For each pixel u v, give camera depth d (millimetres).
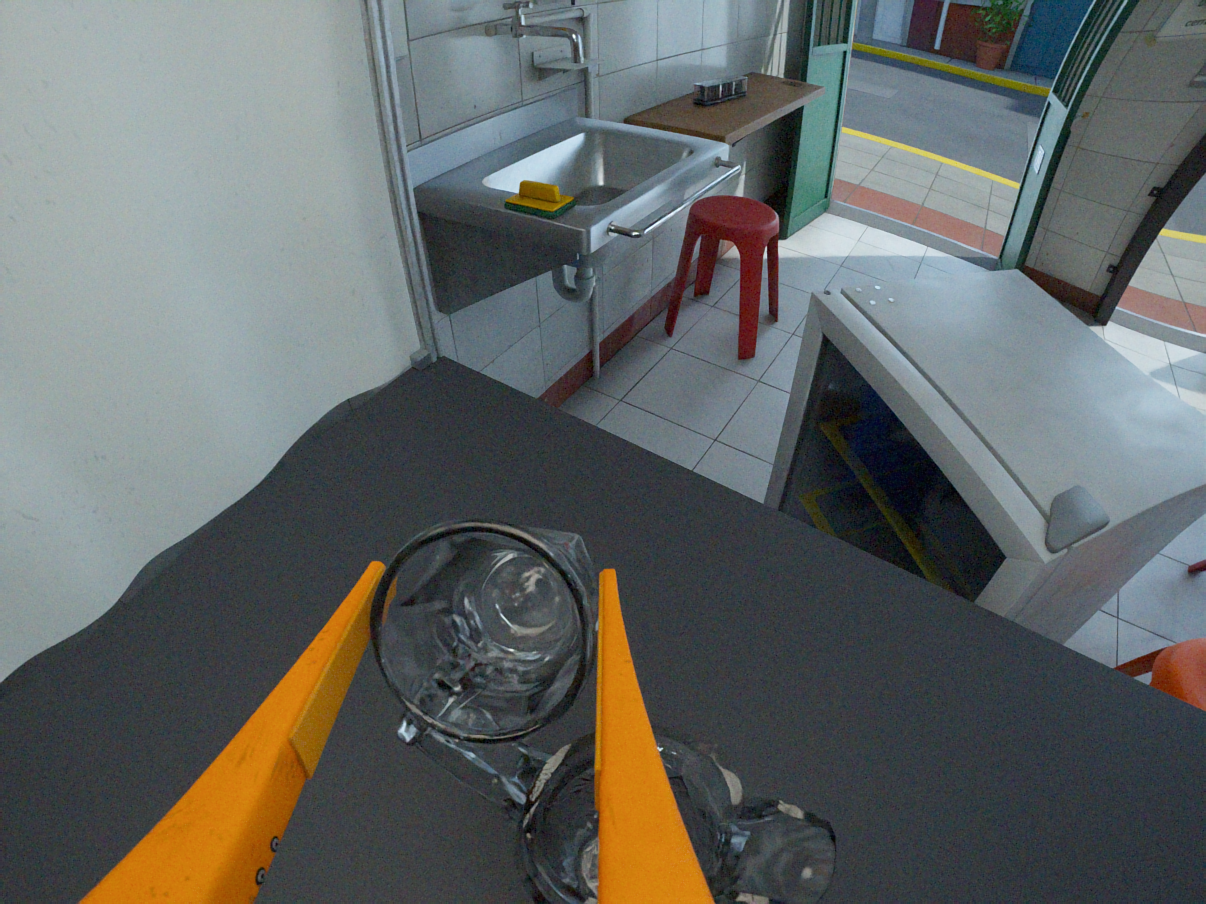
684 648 490
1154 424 624
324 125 518
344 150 551
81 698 429
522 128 1292
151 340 457
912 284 845
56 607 451
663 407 1949
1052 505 534
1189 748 385
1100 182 2094
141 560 534
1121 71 1862
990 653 463
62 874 342
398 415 697
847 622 499
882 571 534
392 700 457
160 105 382
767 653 484
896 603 509
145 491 510
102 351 421
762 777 409
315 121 510
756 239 1878
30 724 412
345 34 484
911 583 523
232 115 445
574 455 647
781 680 466
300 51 458
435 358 764
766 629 500
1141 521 553
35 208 342
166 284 448
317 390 679
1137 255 2106
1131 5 1502
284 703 128
